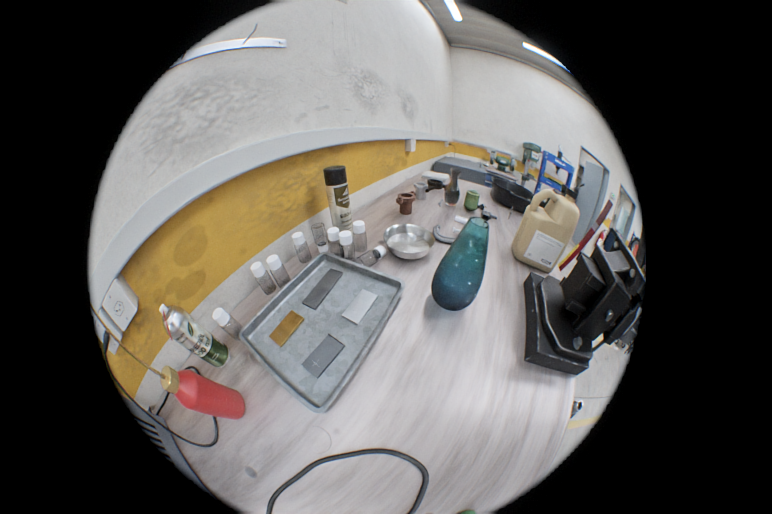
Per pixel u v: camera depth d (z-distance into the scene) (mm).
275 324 330
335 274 427
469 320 313
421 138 991
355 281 415
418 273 426
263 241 406
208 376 214
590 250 1354
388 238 521
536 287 288
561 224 264
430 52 639
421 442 155
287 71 207
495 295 349
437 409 195
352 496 77
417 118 914
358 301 363
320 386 237
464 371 236
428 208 711
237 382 223
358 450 151
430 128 1203
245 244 360
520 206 685
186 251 224
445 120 1612
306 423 186
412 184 989
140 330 106
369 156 660
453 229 535
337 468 125
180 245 208
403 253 435
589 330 114
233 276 352
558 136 925
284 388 231
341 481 104
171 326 139
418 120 939
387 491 85
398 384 238
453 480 79
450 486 70
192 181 171
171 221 174
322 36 165
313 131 353
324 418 196
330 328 324
